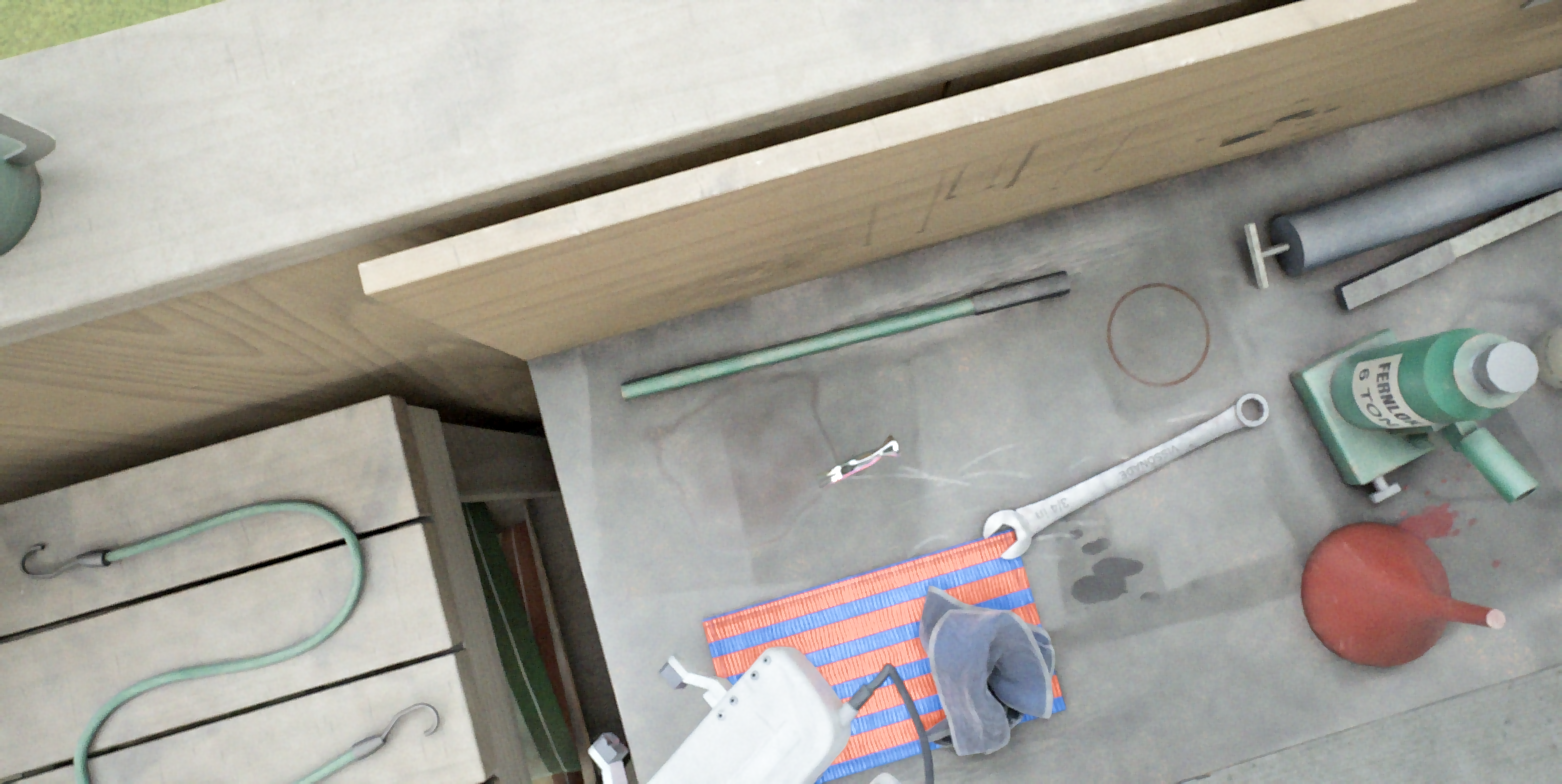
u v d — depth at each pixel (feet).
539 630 4.925
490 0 2.037
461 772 3.025
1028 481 3.118
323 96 2.016
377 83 2.019
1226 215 3.205
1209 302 3.176
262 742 3.032
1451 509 3.113
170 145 2.005
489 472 4.346
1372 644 2.934
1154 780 3.029
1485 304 3.178
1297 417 3.140
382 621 3.069
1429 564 2.934
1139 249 3.192
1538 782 5.761
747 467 3.120
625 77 2.021
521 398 4.730
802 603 3.066
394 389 3.704
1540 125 3.238
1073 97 2.064
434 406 4.282
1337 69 2.445
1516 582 3.091
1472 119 3.239
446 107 2.014
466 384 4.008
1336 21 2.073
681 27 2.032
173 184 1.997
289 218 1.990
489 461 4.388
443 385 3.894
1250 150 3.123
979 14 2.037
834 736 2.068
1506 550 3.101
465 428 4.197
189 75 2.019
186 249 1.984
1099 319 3.170
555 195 2.192
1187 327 3.168
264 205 1.993
